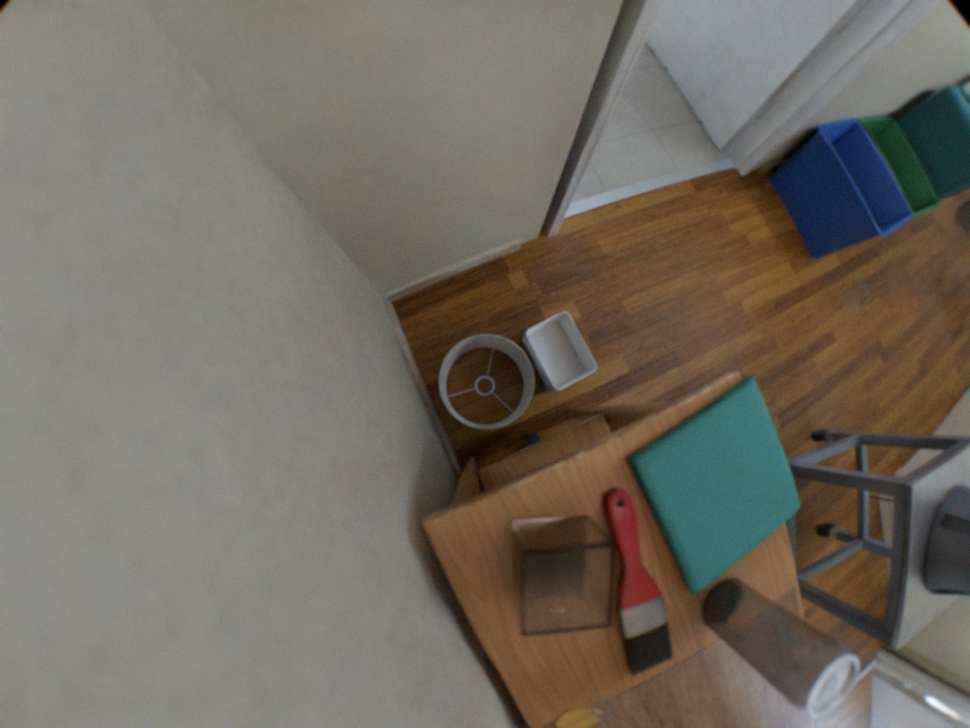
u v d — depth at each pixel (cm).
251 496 15.0
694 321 98.9
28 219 6.7
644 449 34.0
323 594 16.7
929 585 38.3
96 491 7.5
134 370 10.7
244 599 11.5
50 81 7.2
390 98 35.8
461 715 23.3
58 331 7.6
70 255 8.5
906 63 45.2
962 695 46.4
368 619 19.5
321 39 24.9
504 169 60.5
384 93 34.7
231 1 17.4
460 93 39.1
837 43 48.1
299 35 23.5
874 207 84.3
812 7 45.9
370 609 20.4
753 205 102.2
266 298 25.1
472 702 26.8
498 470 68.0
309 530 18.5
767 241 101.3
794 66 60.5
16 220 6.3
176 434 11.9
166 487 10.4
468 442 96.1
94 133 10.0
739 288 99.9
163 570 8.7
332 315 41.6
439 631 29.2
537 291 99.0
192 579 9.6
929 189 74.3
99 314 9.5
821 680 16.5
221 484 13.4
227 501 13.3
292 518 17.5
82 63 8.9
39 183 7.2
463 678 28.1
